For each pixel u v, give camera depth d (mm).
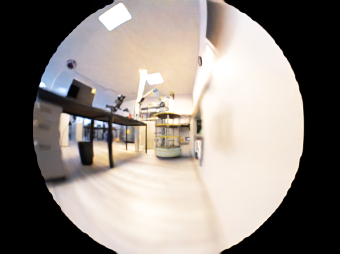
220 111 299
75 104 324
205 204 285
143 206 291
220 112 300
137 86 3119
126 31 615
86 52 560
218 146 321
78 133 1892
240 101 152
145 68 2078
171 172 846
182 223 168
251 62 61
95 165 656
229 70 162
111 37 606
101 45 680
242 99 141
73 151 728
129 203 289
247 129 132
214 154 361
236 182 133
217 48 152
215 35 353
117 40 777
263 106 71
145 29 700
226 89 218
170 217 218
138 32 744
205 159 522
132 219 166
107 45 785
